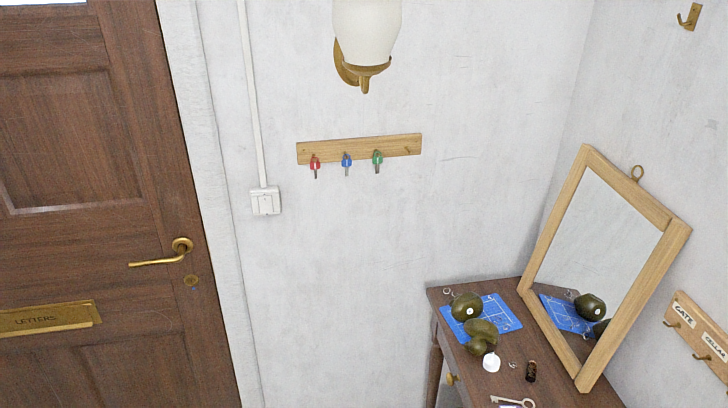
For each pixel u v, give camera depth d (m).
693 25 0.860
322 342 1.568
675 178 0.937
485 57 1.146
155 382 1.546
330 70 1.100
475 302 1.282
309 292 1.444
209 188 1.187
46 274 1.260
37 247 1.214
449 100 1.189
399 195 1.314
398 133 1.214
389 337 1.610
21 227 1.178
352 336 1.577
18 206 1.161
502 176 1.339
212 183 1.181
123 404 1.574
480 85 1.182
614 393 1.137
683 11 0.882
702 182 0.877
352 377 1.687
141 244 1.261
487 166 1.312
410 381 1.755
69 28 0.967
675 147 0.930
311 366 1.621
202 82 1.048
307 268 1.394
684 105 0.900
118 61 1.015
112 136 1.105
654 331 1.031
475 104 1.207
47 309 1.311
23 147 1.081
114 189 1.173
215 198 1.204
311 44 1.062
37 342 1.373
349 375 1.679
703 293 0.898
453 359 1.231
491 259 1.500
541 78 1.200
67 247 1.228
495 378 1.170
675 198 0.941
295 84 1.103
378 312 1.539
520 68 1.176
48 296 1.297
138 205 1.201
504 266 1.525
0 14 0.937
